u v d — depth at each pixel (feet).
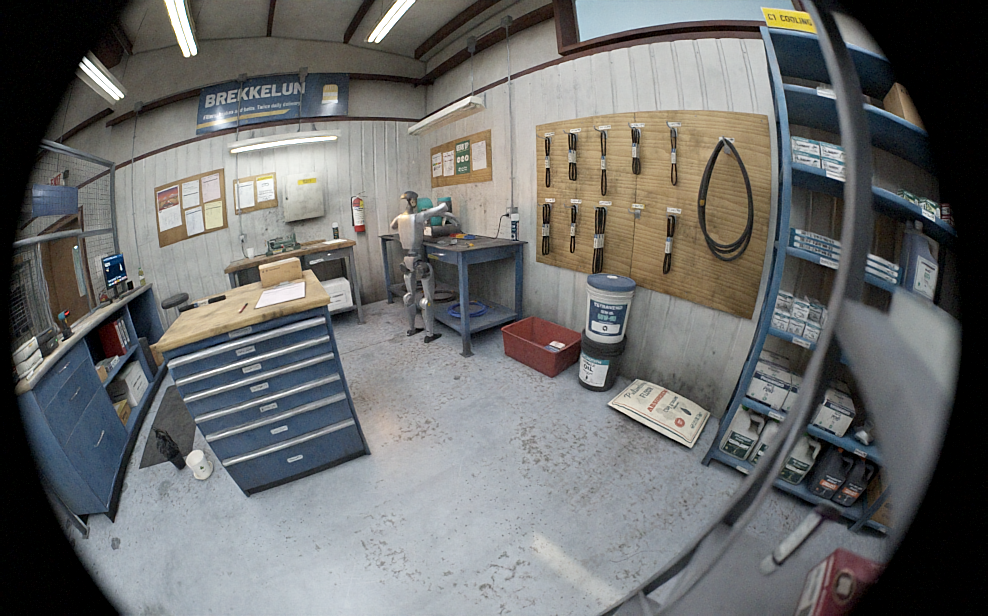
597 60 4.592
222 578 1.591
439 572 2.603
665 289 5.214
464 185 9.548
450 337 8.858
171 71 3.455
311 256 8.152
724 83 2.874
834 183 1.532
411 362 7.498
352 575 2.384
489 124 7.809
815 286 2.726
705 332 4.728
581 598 2.147
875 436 1.214
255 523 2.696
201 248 6.893
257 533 2.548
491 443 4.855
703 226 4.016
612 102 4.817
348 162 9.573
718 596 0.486
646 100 4.238
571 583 2.371
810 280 2.794
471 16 6.367
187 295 6.274
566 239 6.892
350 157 9.573
